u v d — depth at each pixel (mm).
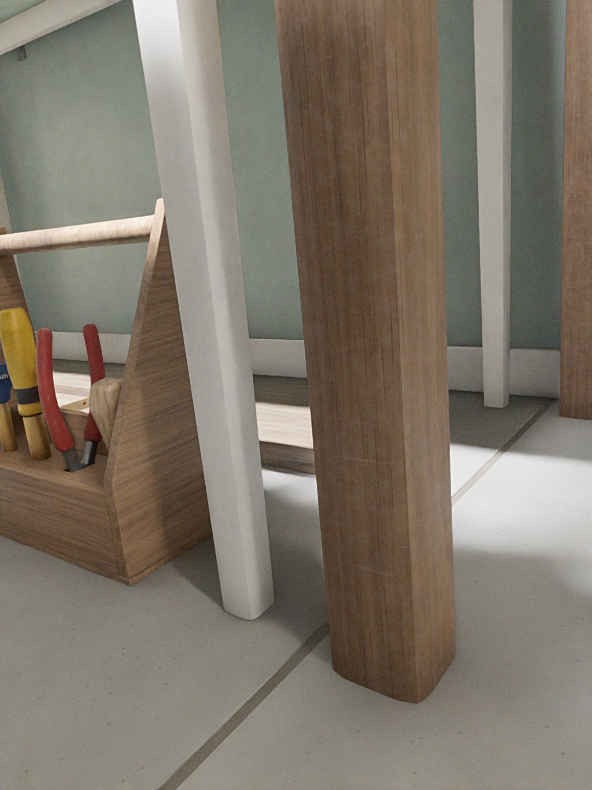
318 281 318
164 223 505
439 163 317
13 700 390
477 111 787
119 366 1423
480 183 807
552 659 381
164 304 511
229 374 403
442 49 866
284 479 693
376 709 355
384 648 355
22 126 1454
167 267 511
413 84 287
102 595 497
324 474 350
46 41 1332
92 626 458
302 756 328
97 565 527
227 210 388
